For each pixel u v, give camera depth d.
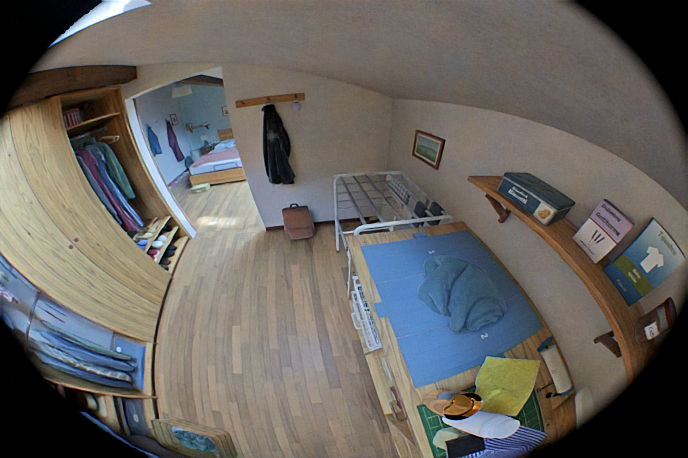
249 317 1.221
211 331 1.065
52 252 0.293
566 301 0.321
